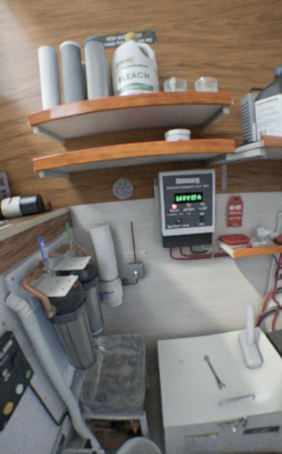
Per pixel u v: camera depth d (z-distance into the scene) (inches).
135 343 32.70
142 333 37.84
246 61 22.43
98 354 30.97
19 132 26.28
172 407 22.47
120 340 32.61
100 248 28.04
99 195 29.45
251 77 23.16
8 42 21.92
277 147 15.64
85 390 22.83
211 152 19.04
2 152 27.20
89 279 23.16
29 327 14.82
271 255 32.19
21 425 12.58
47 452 15.08
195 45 22.05
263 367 25.89
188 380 26.53
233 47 21.88
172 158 23.17
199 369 28.24
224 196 29.17
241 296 34.91
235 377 25.43
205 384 25.33
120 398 24.37
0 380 10.88
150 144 18.88
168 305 35.54
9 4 20.74
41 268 17.46
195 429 20.72
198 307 35.67
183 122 24.25
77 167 22.80
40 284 18.87
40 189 29.18
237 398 21.03
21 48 22.16
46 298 15.18
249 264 32.76
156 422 29.71
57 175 24.16
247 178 28.17
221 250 31.97
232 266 32.90
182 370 28.56
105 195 29.44
